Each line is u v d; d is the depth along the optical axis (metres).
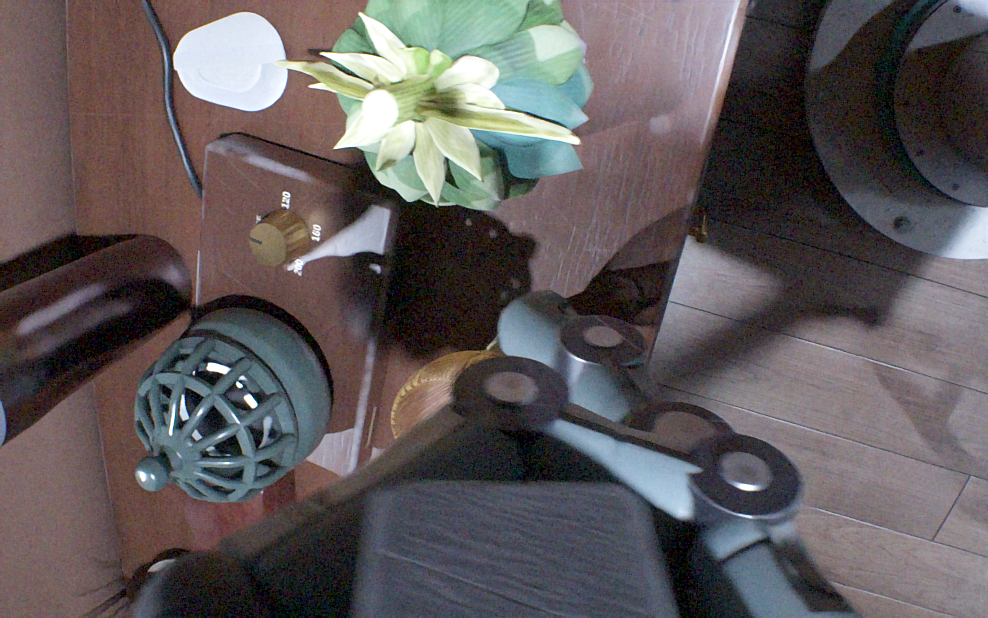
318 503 0.073
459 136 0.272
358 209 0.376
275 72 0.398
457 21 0.262
